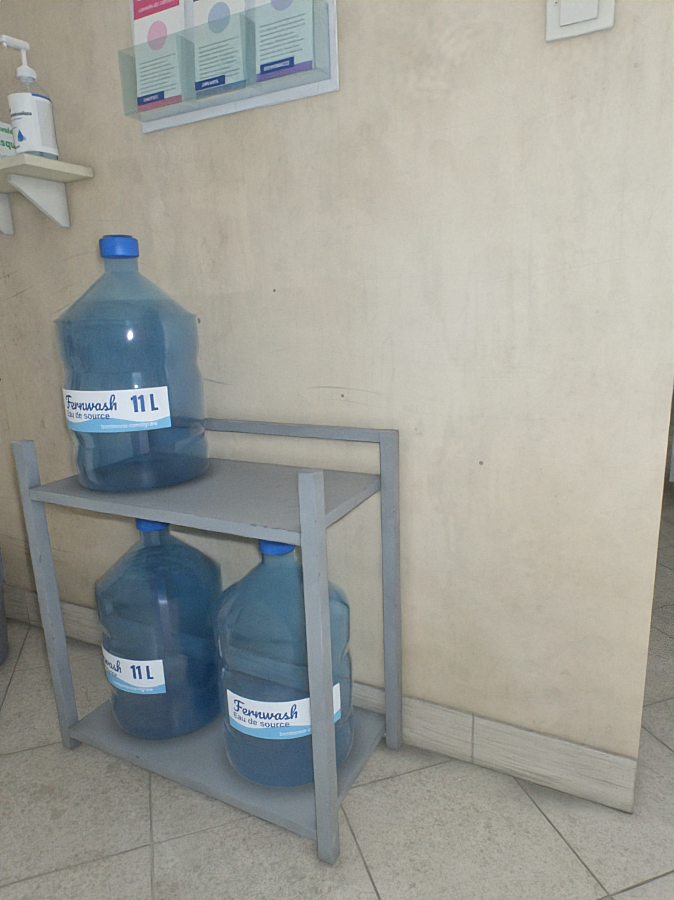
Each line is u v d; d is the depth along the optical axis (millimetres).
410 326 948
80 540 1450
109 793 1036
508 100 813
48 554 1063
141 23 1017
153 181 1112
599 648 925
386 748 1115
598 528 885
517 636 983
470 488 963
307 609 798
